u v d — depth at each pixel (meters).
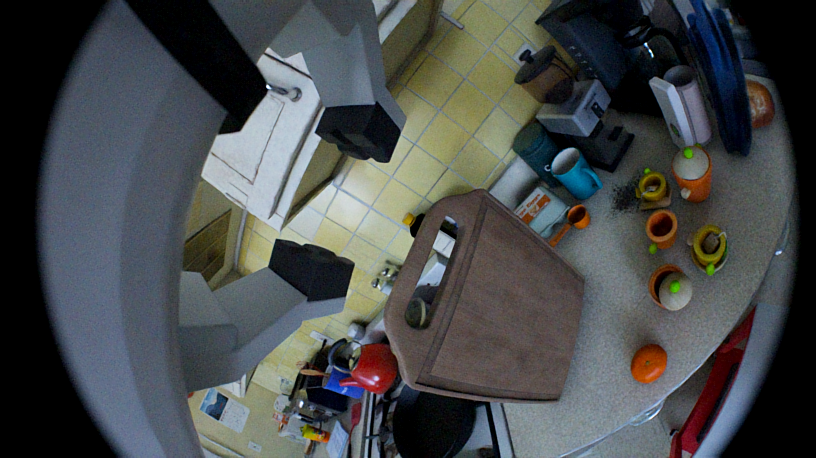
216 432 0.770
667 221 0.206
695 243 0.145
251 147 0.263
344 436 0.613
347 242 0.706
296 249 0.051
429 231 0.207
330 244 0.708
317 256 0.050
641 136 0.316
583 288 0.319
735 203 0.100
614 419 0.145
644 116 0.316
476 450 0.288
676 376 0.107
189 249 0.385
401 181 0.621
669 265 0.171
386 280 0.776
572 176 0.383
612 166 0.358
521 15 0.408
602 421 0.157
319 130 0.053
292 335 0.950
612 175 0.367
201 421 0.747
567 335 0.271
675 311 0.156
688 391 0.263
